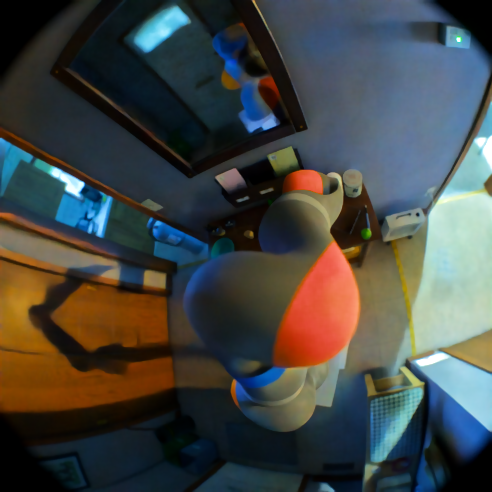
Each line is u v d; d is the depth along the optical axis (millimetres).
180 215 1158
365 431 1069
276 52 367
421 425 612
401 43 286
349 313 178
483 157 1082
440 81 355
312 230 276
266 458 1294
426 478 347
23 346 744
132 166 723
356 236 844
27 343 785
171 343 2149
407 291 1288
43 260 1052
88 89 344
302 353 173
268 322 176
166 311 2271
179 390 1924
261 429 1429
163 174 809
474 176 1133
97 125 492
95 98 381
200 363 1910
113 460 888
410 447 579
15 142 360
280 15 279
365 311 1407
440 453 314
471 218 1112
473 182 1135
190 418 1740
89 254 1477
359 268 1521
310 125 639
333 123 626
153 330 2012
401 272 1349
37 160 1479
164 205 1036
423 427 637
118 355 1488
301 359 177
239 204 1015
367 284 1458
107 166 684
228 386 1707
